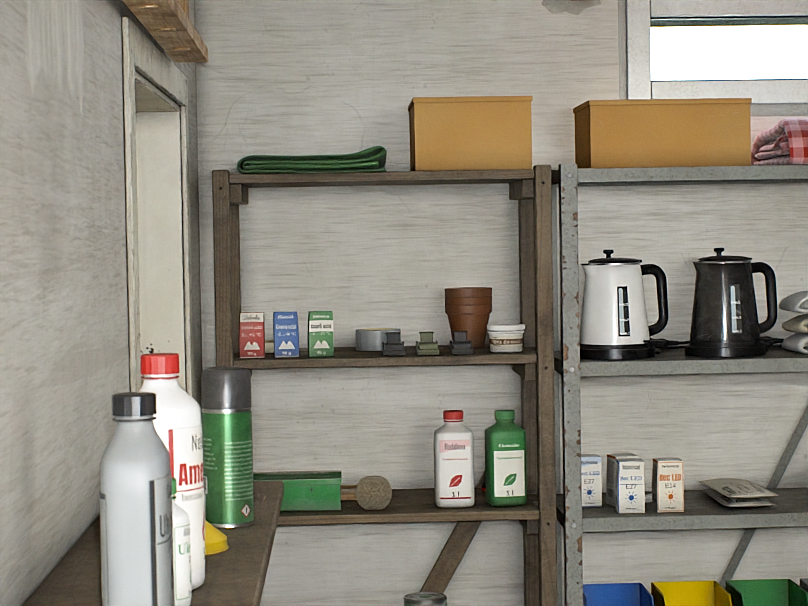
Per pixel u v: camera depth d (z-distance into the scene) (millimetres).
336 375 4465
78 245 2382
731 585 4313
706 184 4480
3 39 1868
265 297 4452
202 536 1962
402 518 4077
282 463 4468
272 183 4098
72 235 2330
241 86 4432
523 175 4059
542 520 4086
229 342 4048
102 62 2659
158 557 1674
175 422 1930
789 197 4488
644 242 4480
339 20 4434
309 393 4465
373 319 4463
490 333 4153
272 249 4449
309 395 4465
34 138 2050
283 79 4435
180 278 3955
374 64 4441
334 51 4437
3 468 1826
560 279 4101
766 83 4585
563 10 4451
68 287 2287
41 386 2067
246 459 2382
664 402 4496
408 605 4255
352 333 4463
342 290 4458
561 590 4496
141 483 1668
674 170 4071
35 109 2060
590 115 4111
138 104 3705
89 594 1945
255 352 4110
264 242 4447
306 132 4441
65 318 2258
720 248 4207
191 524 1943
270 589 4479
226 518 2372
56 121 2213
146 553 1670
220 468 2370
